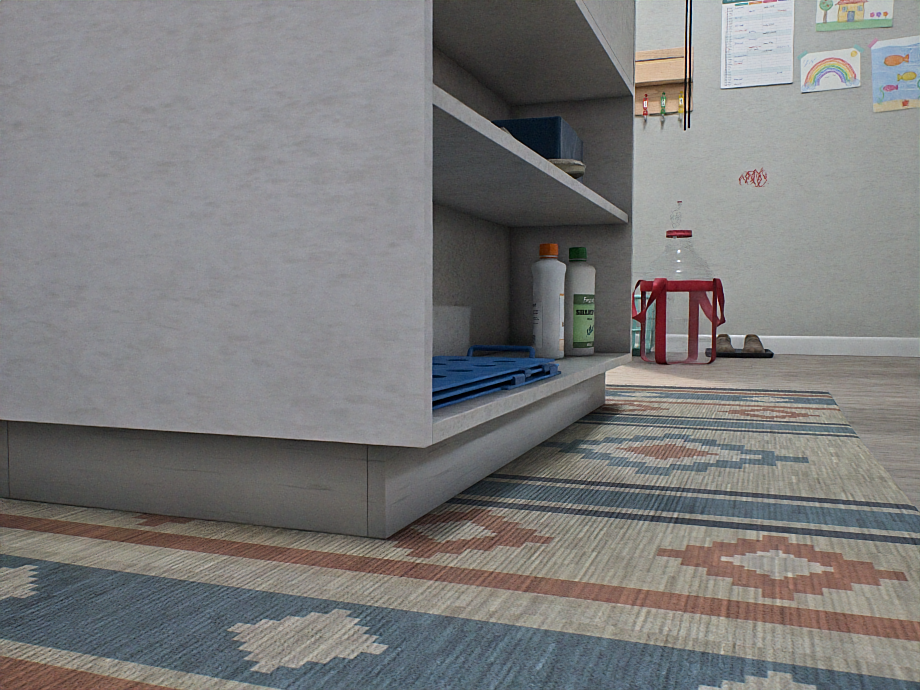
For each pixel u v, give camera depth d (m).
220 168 0.757
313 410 0.735
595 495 0.930
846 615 0.571
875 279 3.611
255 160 0.744
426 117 0.690
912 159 3.541
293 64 0.726
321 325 0.729
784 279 3.737
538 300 1.562
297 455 0.778
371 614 0.570
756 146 3.752
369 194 0.707
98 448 0.860
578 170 1.260
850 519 0.826
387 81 0.696
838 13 3.611
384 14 0.694
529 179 1.159
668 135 3.881
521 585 0.629
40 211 0.832
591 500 0.906
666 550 0.722
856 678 0.474
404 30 0.689
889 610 0.580
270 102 0.736
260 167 0.742
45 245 0.832
